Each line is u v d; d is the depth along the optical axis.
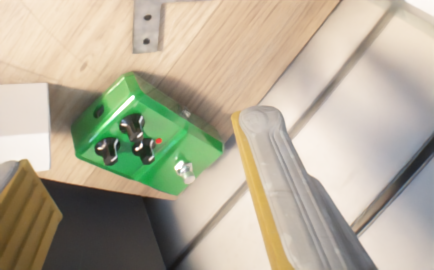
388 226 0.225
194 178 0.274
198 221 0.342
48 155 0.195
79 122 0.246
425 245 0.204
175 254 0.342
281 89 0.348
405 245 0.212
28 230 0.080
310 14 0.319
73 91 0.244
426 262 0.200
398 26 0.288
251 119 0.082
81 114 0.251
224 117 0.331
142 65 0.261
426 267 0.198
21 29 0.208
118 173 0.258
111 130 0.234
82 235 0.280
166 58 0.268
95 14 0.226
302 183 0.063
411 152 0.237
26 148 0.186
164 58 0.268
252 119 0.082
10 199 0.076
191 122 0.273
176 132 0.263
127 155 0.251
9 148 0.181
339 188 0.262
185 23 0.262
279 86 0.351
